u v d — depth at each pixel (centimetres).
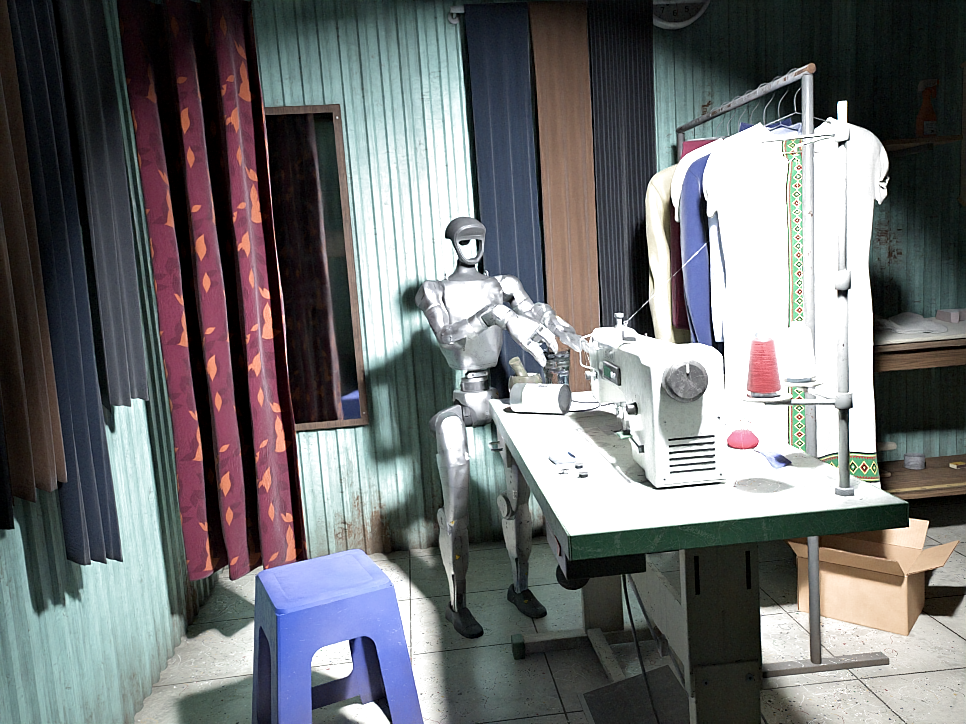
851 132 210.0
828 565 249.6
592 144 306.3
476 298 250.3
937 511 338.8
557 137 303.8
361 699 219.8
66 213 171.7
